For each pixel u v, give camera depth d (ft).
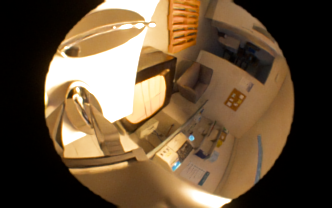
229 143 7.505
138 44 0.499
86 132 0.431
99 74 0.424
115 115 0.726
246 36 4.378
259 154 3.088
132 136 6.034
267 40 2.425
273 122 3.627
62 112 0.215
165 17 2.966
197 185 3.813
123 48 0.442
